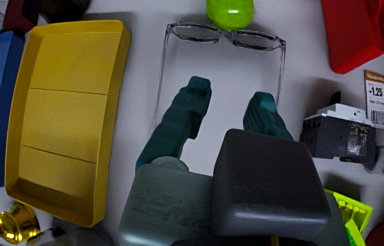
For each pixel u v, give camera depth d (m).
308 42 0.305
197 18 0.314
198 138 0.300
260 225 0.057
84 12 0.316
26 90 0.305
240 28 0.268
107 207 0.296
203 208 0.078
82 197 0.293
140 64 0.311
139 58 0.312
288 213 0.056
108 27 0.296
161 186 0.082
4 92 0.290
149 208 0.074
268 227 0.058
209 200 0.081
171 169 0.091
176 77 0.308
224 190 0.065
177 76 0.308
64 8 0.277
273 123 0.163
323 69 0.301
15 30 0.305
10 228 0.244
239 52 0.308
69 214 0.277
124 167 0.300
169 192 0.081
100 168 0.269
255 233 0.060
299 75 0.302
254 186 0.062
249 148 0.075
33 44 0.298
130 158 0.301
